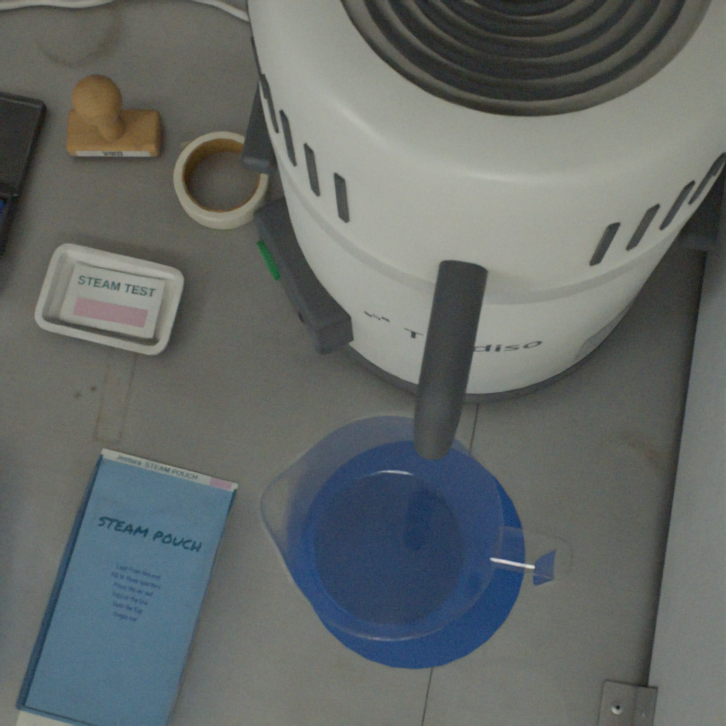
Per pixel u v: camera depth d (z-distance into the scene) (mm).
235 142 842
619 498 805
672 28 494
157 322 831
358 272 621
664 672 723
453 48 493
